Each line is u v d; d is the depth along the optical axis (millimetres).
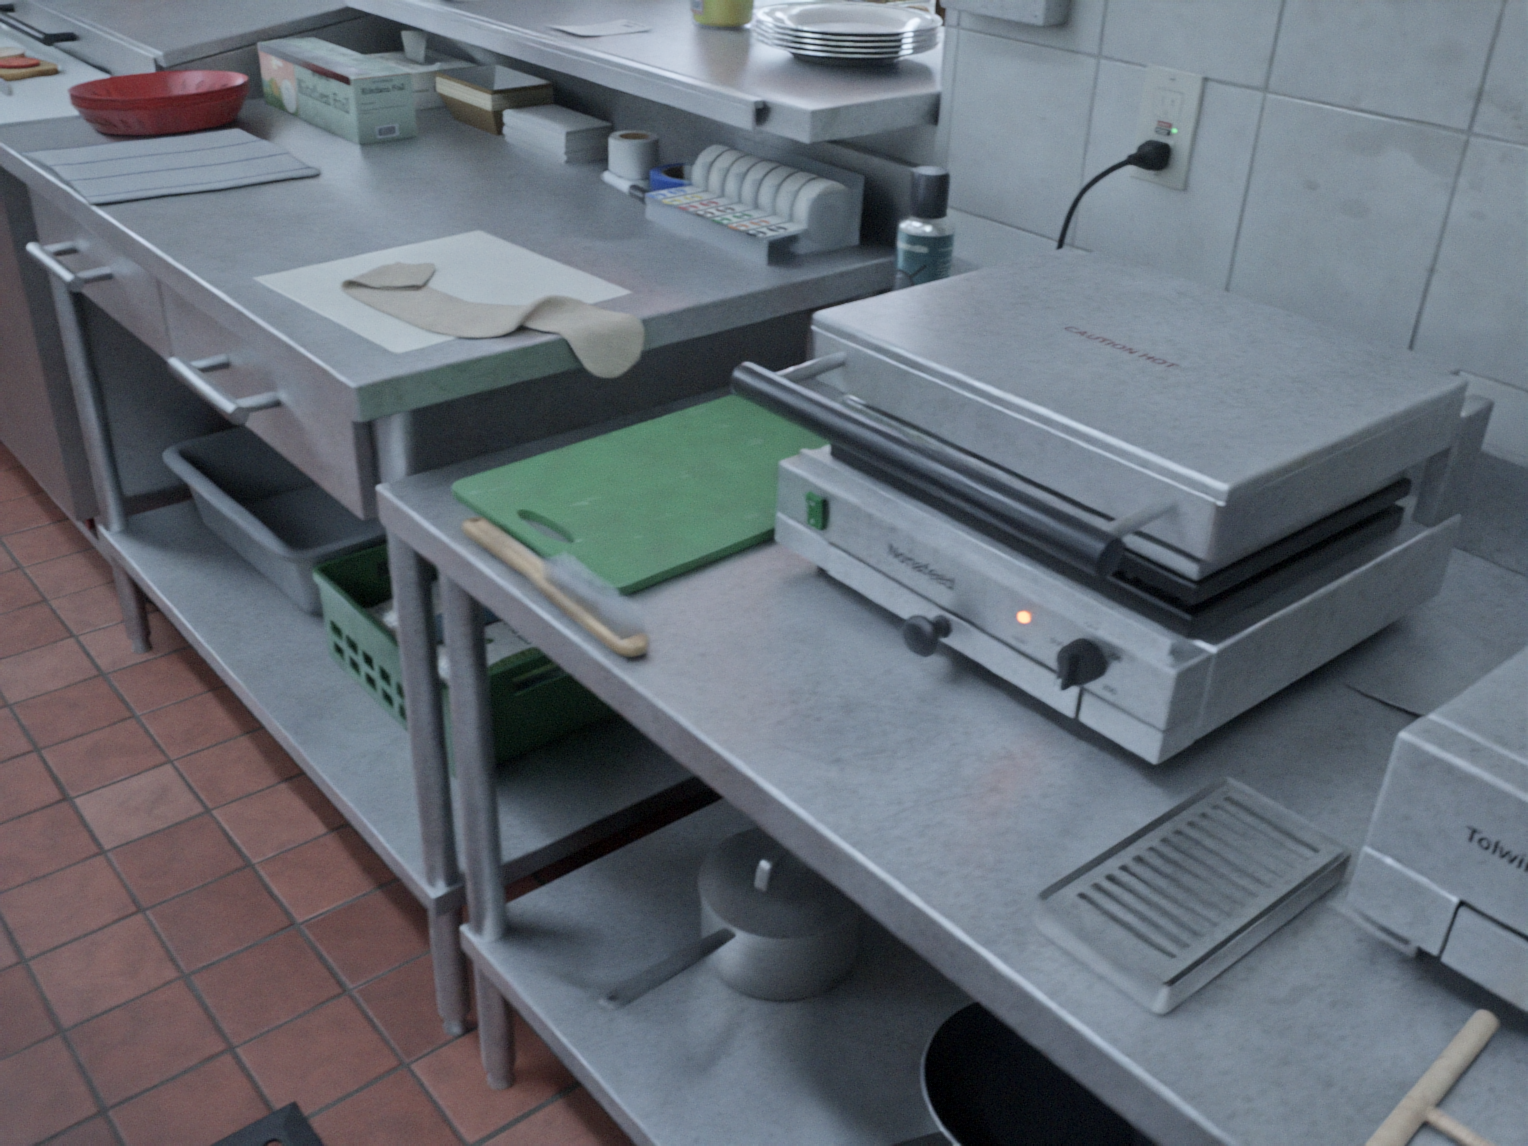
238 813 2235
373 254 1705
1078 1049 833
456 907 1756
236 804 2254
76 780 2292
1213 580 995
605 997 1442
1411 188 1317
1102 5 1509
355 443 1477
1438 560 1191
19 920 2022
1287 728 1090
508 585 1239
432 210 1871
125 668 2572
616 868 1780
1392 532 1156
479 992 1714
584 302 1565
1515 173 1244
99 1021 1868
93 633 2666
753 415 1541
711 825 1856
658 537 1298
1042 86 1598
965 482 968
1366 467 1042
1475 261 1292
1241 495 939
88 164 2000
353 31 2484
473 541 1304
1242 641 1015
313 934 2017
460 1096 1783
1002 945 882
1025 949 880
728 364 1762
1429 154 1296
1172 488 956
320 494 2618
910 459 1001
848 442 1043
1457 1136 760
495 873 1625
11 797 2251
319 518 2538
